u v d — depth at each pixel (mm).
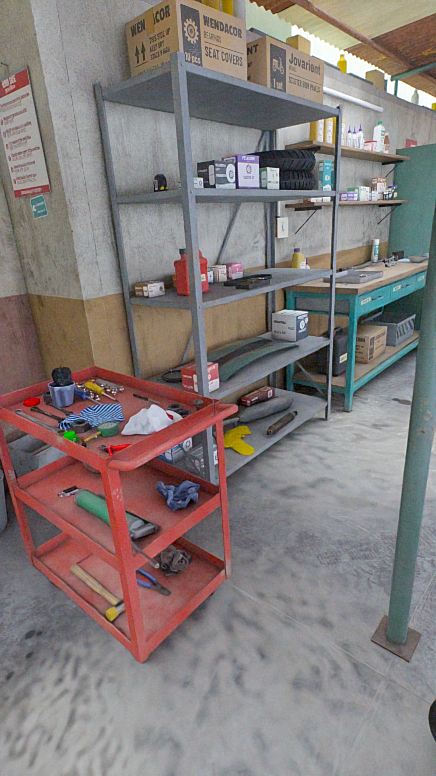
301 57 2006
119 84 1616
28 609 1584
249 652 1377
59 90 1618
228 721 1194
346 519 1946
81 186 1753
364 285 2745
